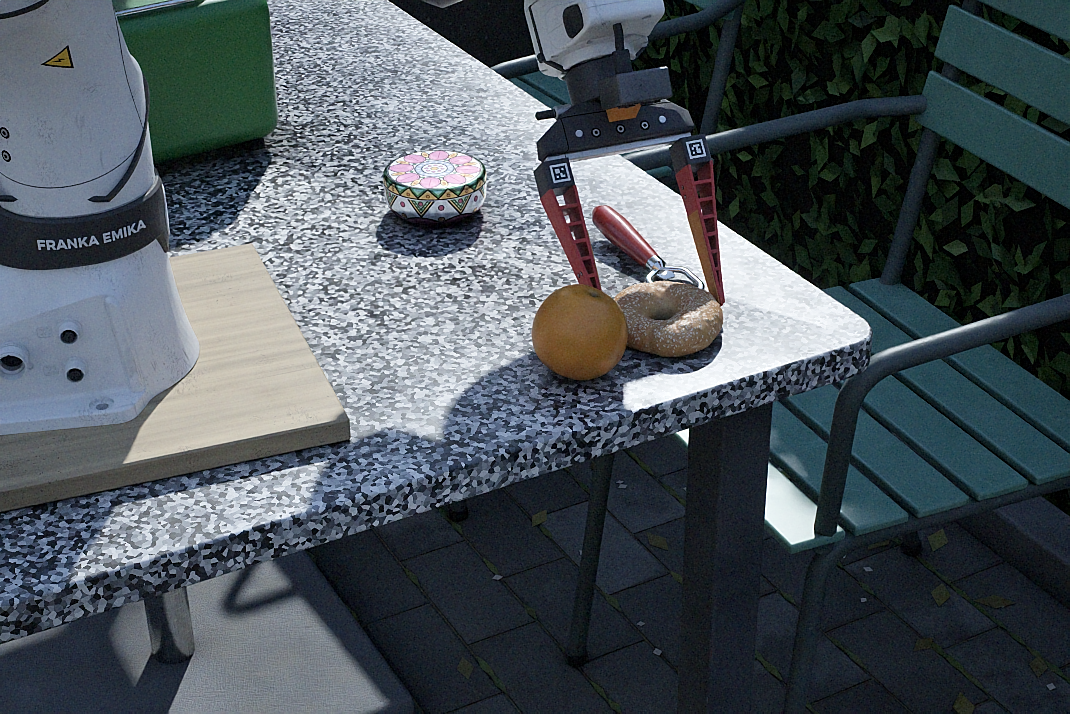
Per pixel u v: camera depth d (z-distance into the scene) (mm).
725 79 2337
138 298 1193
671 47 2945
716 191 2956
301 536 1136
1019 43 1835
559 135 1321
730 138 1898
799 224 2744
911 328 1961
